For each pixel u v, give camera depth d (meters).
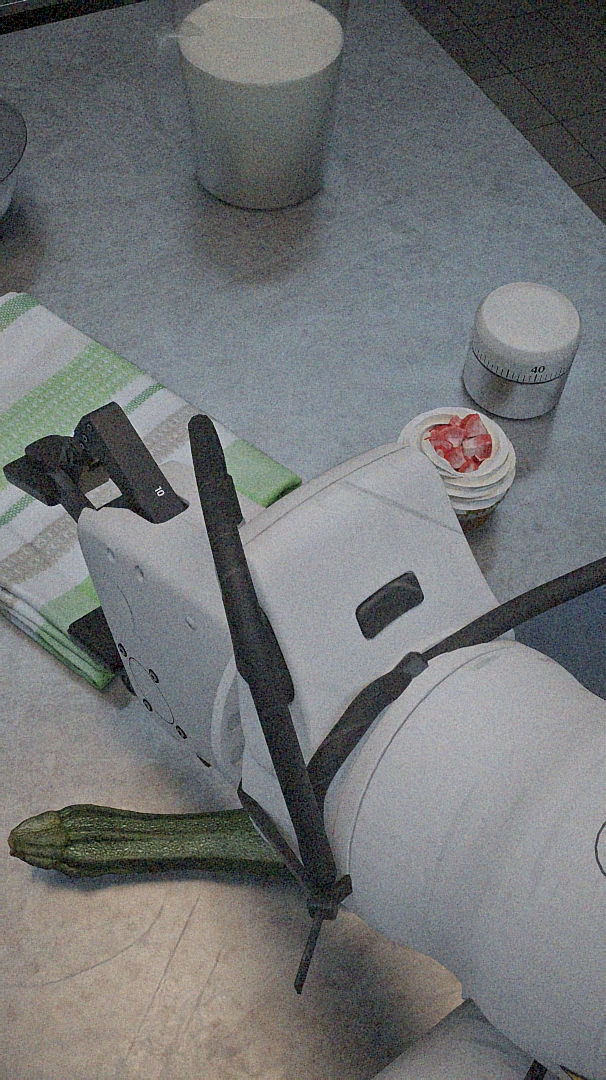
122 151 0.761
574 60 2.383
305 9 0.683
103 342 0.657
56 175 0.745
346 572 0.260
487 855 0.230
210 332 0.663
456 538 0.281
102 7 2.468
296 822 0.245
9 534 0.560
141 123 0.779
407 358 0.654
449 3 2.503
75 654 0.523
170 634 0.336
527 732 0.246
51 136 0.769
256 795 0.288
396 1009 0.448
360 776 0.257
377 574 0.265
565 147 2.203
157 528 0.342
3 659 0.536
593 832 0.217
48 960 0.457
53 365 0.628
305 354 0.654
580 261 0.706
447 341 0.662
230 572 0.229
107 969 0.455
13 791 0.498
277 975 0.455
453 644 0.272
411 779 0.249
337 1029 0.444
